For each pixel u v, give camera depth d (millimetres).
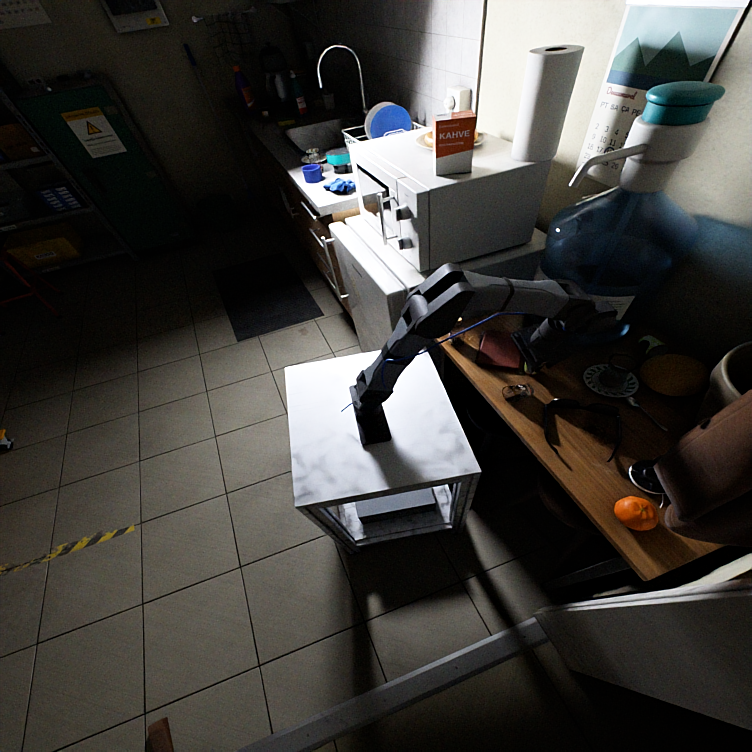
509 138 1189
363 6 1602
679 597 500
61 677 1198
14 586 1400
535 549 1306
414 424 901
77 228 2987
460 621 1190
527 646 1129
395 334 710
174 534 1471
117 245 2916
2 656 1254
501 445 1584
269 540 1418
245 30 2362
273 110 2104
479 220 1006
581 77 895
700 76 689
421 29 1327
